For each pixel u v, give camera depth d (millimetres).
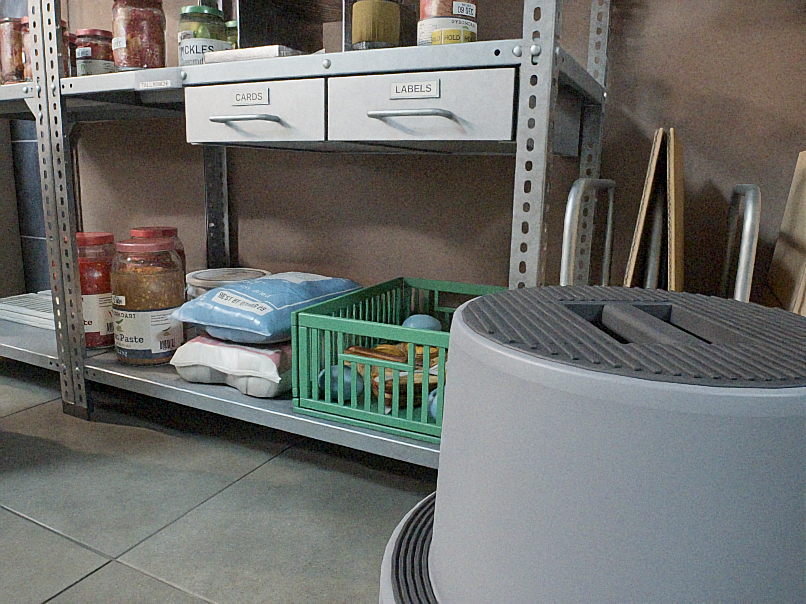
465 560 393
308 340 945
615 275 1144
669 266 669
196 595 718
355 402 925
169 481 982
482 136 743
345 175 1364
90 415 1209
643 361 324
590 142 1120
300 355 951
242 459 1067
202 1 1392
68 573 744
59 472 996
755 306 484
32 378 1439
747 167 1013
